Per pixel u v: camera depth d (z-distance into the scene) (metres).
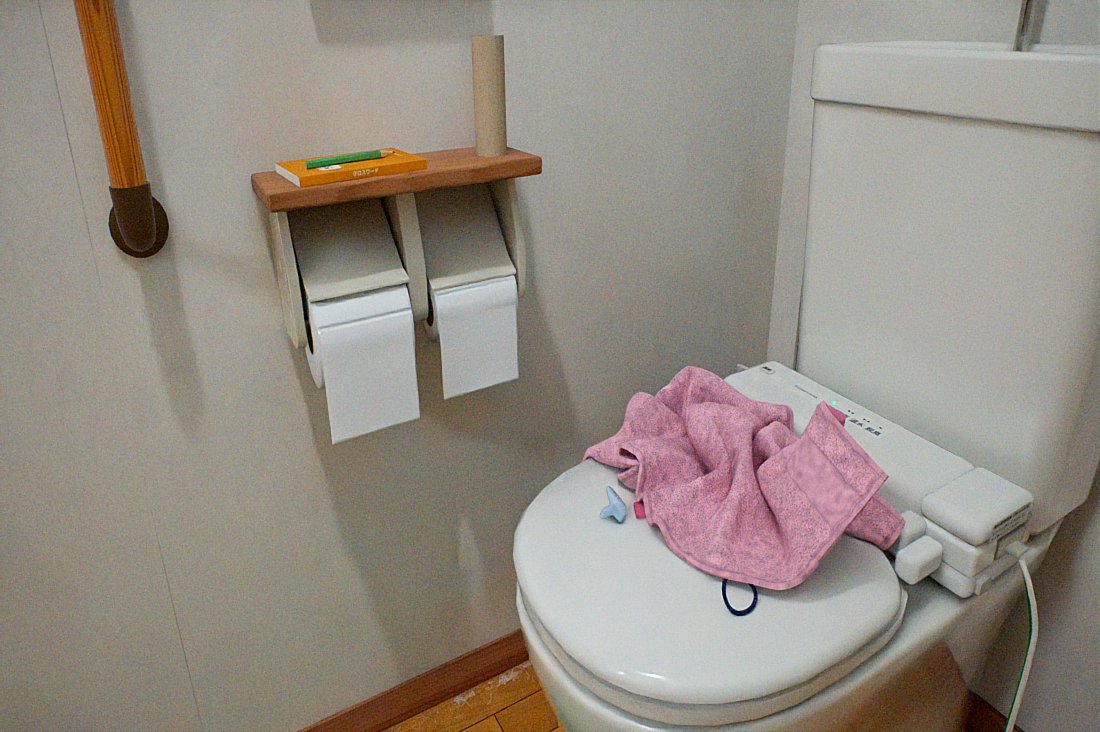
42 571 0.806
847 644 0.633
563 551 0.739
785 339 1.313
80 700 0.870
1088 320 0.705
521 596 0.766
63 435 0.780
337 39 0.814
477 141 0.862
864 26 1.060
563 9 0.948
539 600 0.688
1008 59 0.707
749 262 1.266
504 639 1.202
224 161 0.788
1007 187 0.737
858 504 0.641
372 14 0.826
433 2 0.858
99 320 0.767
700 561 0.701
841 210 0.928
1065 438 0.755
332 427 0.805
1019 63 0.699
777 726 0.626
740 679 0.597
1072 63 0.658
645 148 1.081
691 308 1.224
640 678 0.604
